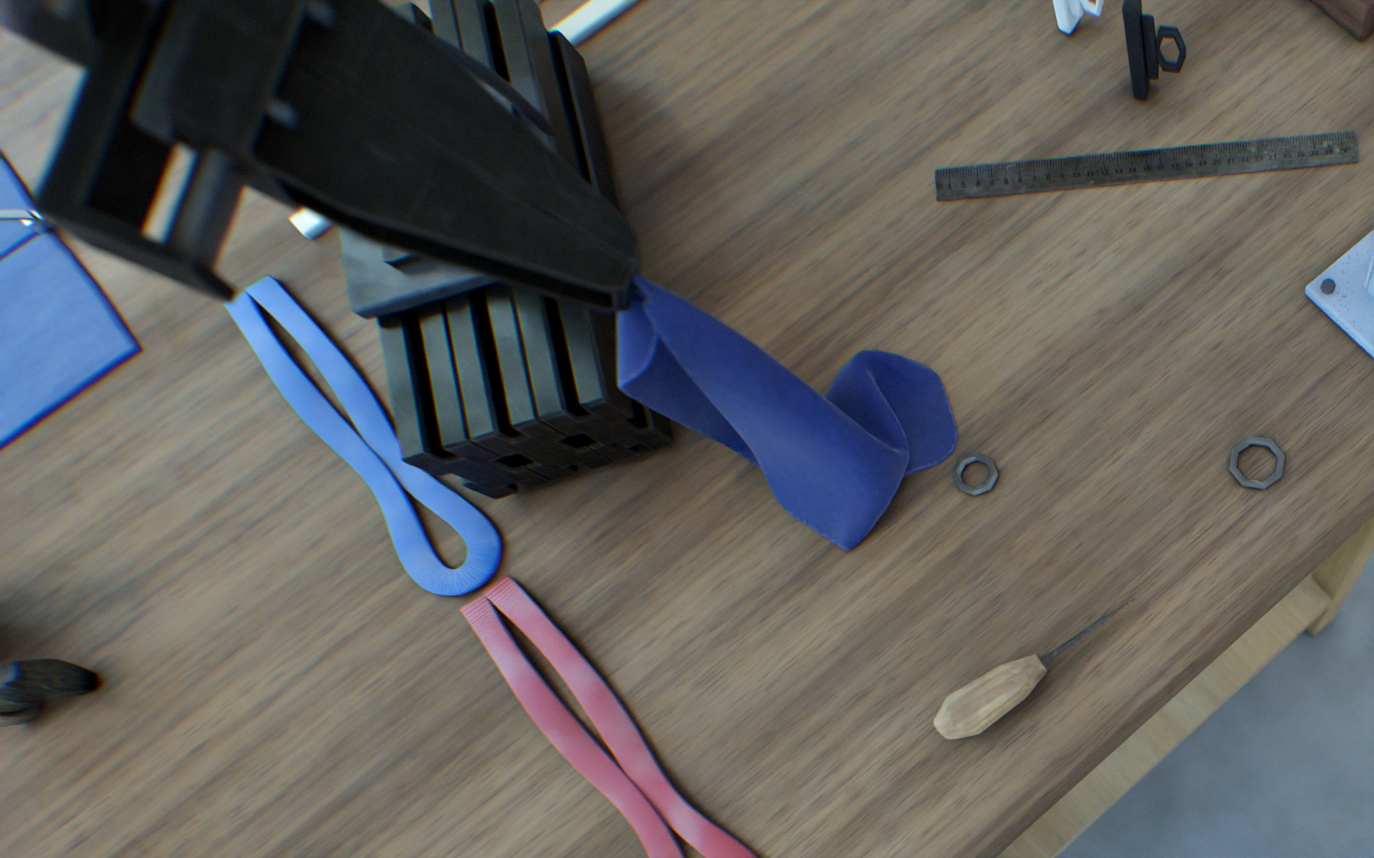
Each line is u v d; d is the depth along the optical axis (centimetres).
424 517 33.8
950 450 34.0
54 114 37.8
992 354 35.0
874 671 32.3
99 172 14.5
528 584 33.2
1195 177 36.5
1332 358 34.8
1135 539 33.3
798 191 36.6
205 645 32.8
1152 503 33.6
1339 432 34.1
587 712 31.7
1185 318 35.2
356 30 16.8
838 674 32.3
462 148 18.4
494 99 18.7
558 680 32.4
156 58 14.8
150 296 35.9
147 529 33.8
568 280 20.6
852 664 32.4
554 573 33.3
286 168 16.3
